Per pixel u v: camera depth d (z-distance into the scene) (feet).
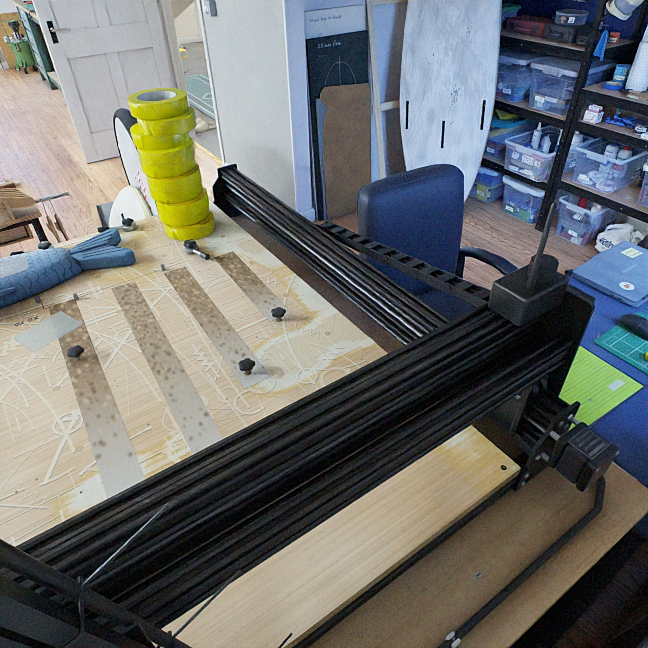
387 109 10.987
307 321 3.063
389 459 1.686
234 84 11.389
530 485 2.390
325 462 1.831
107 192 12.923
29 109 18.496
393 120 11.861
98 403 2.574
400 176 5.664
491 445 2.340
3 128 16.899
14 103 19.109
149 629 1.018
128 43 13.406
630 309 5.058
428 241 6.092
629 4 7.997
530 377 2.049
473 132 10.436
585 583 3.993
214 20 11.017
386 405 1.814
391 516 2.075
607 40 9.188
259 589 1.860
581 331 2.067
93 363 2.803
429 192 5.791
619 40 9.498
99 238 3.662
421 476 2.219
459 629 1.885
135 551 1.417
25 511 2.116
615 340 4.689
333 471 1.838
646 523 3.314
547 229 1.764
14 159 14.751
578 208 10.754
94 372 2.748
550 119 9.897
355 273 3.113
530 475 2.363
